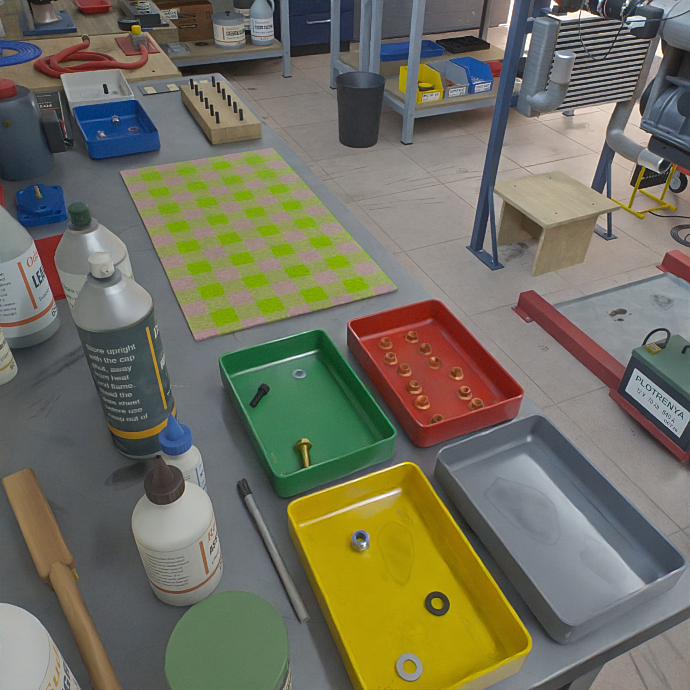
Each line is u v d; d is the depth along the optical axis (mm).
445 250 2662
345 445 643
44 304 742
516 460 633
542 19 2064
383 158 3369
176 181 1094
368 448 600
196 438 651
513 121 3813
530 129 3720
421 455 639
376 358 748
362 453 601
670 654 1390
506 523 576
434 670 476
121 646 489
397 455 639
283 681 416
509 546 558
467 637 496
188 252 919
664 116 1931
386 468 580
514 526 574
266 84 4242
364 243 957
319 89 4190
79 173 1117
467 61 3718
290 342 731
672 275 2505
